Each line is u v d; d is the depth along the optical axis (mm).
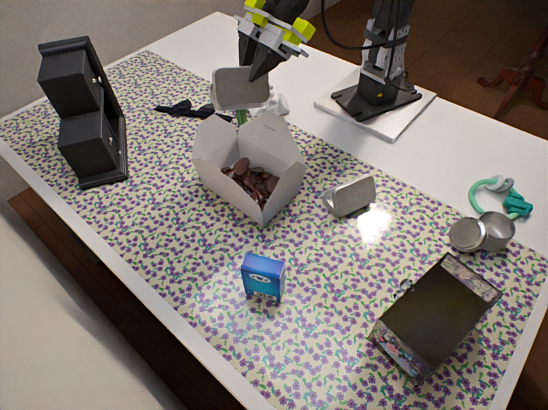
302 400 531
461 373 546
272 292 601
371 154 853
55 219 1663
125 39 1790
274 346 581
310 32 546
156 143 899
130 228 738
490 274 648
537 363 1209
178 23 1974
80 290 1220
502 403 520
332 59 1123
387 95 911
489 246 665
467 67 2352
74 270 1491
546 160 823
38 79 719
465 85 2226
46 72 734
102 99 834
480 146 859
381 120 905
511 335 579
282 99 946
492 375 543
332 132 906
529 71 1884
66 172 845
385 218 734
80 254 1539
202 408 1158
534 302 612
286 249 695
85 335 493
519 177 793
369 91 914
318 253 687
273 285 578
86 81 748
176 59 1152
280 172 781
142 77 1091
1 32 1393
